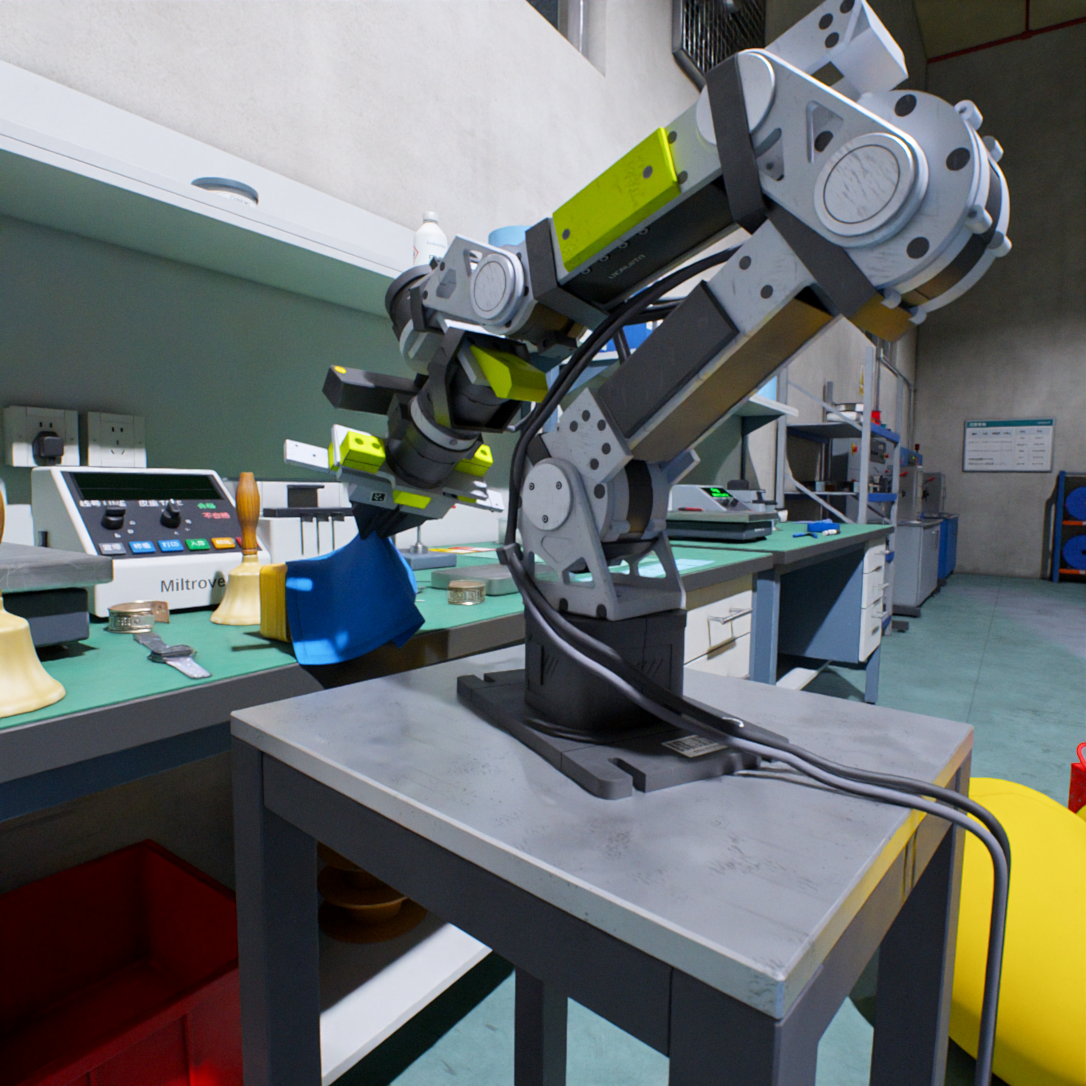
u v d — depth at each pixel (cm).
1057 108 795.5
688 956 23.7
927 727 44.9
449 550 160.1
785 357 38.4
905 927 45.1
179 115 119.7
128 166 85.8
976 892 114.8
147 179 87.8
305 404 142.0
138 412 115.1
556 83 211.6
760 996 22.0
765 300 33.3
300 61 138.7
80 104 104.9
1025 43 808.7
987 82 833.3
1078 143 786.5
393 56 158.4
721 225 40.5
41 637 54.9
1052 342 813.0
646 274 44.5
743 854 28.9
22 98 98.6
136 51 113.1
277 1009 45.6
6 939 94.4
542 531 43.5
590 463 40.5
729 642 152.6
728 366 36.4
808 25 31.2
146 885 109.9
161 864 106.6
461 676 52.2
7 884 104.5
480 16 181.8
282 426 137.9
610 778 34.1
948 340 874.8
